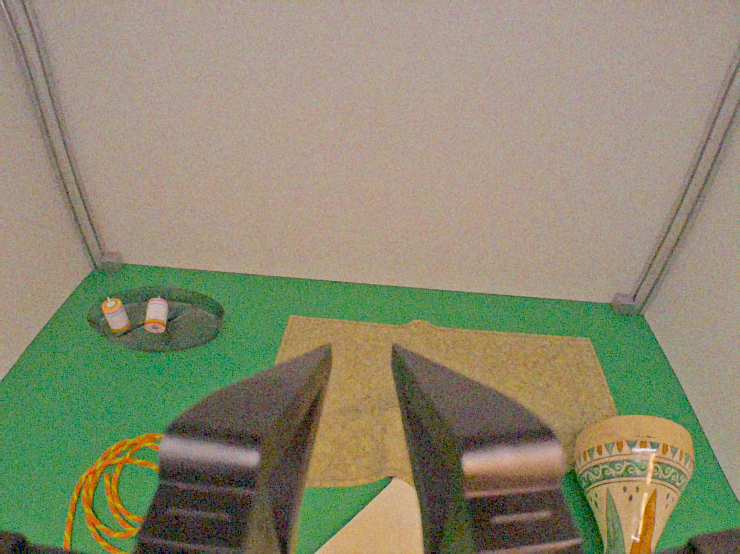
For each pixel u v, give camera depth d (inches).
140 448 21.81
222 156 28.70
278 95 25.68
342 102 25.75
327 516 19.76
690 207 26.15
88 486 19.07
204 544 2.18
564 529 2.29
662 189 27.18
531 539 2.25
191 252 34.58
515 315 32.87
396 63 23.91
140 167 29.56
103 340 28.28
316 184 29.70
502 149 26.86
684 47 20.66
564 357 29.09
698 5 18.99
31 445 20.67
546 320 32.51
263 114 26.56
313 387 4.40
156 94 25.82
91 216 32.25
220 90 25.59
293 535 3.68
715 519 18.61
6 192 23.71
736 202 22.30
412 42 23.01
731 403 21.37
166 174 29.86
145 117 26.93
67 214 30.80
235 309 31.94
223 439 2.67
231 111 26.51
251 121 26.92
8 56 21.74
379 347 29.34
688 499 19.76
